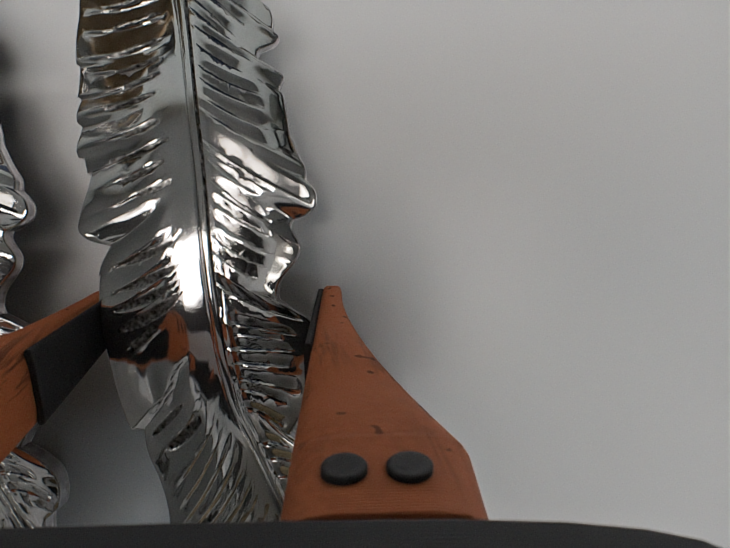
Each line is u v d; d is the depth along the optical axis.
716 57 0.136
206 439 0.115
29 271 0.135
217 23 0.114
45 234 0.135
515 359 0.138
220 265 0.112
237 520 0.117
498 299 0.137
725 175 0.137
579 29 0.136
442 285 0.137
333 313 0.105
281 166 0.114
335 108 0.135
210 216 0.112
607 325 0.138
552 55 0.136
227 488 0.116
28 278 0.135
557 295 0.137
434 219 0.136
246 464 0.115
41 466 0.115
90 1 0.115
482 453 0.138
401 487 0.054
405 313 0.137
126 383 0.115
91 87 0.114
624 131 0.136
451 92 0.135
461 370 0.138
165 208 0.112
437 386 0.138
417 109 0.135
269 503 0.117
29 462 0.115
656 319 0.138
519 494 0.139
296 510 0.052
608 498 0.139
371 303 0.137
